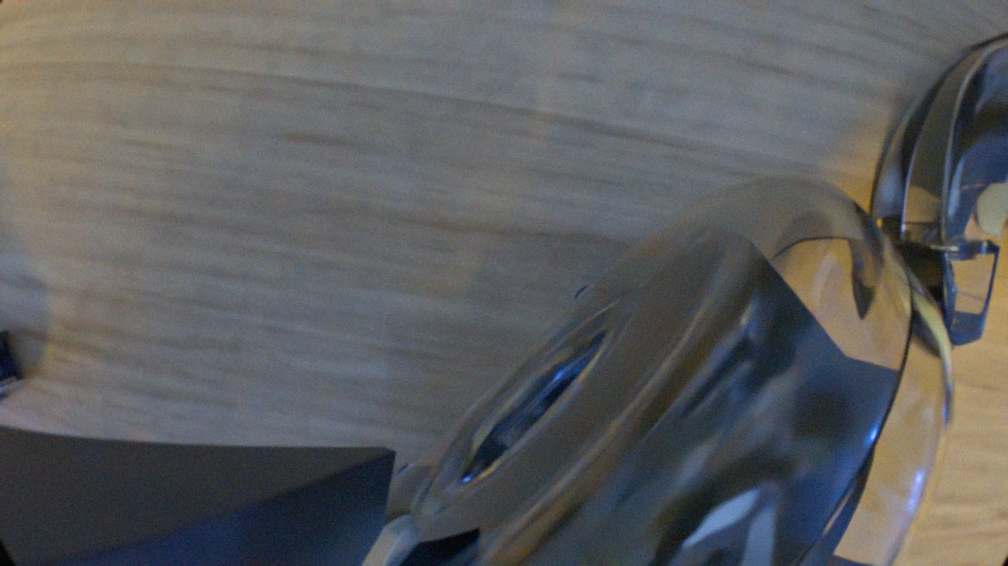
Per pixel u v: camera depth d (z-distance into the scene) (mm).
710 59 110
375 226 111
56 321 113
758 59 110
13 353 113
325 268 112
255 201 111
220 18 110
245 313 112
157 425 113
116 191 111
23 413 114
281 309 112
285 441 113
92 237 112
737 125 110
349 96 110
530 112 110
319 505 51
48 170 111
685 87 110
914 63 109
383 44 110
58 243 112
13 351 113
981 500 113
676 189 111
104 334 113
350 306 112
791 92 110
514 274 112
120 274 112
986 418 112
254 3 110
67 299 113
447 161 111
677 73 110
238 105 111
